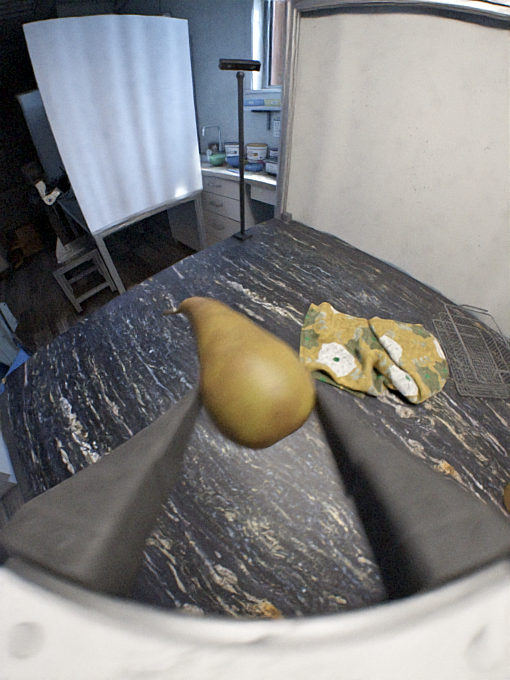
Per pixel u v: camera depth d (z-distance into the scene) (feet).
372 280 2.461
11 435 1.325
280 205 3.186
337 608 0.786
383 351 1.834
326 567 0.942
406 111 1.452
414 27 0.816
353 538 1.032
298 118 2.225
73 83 1.782
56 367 1.733
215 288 2.329
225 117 5.192
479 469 1.172
